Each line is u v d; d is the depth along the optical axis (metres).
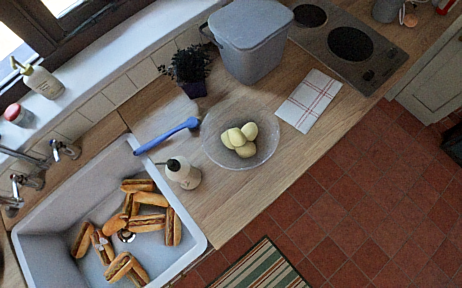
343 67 0.752
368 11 0.855
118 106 0.793
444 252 1.268
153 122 0.749
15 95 0.622
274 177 0.648
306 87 0.740
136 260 0.808
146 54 0.714
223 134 0.653
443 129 1.528
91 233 0.842
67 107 0.611
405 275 1.255
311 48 0.793
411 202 1.408
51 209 0.716
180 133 0.725
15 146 0.577
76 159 0.722
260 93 0.751
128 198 0.871
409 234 1.339
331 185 1.505
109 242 0.833
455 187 1.406
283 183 0.639
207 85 0.782
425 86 1.347
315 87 0.738
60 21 0.593
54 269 0.706
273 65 0.755
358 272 1.296
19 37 0.539
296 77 0.762
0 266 0.612
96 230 0.871
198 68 0.633
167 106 0.766
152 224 0.804
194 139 0.713
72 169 0.715
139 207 0.892
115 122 0.764
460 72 1.100
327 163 1.562
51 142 0.623
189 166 0.553
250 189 0.642
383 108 1.672
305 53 0.797
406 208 1.399
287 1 0.907
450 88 1.207
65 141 0.721
